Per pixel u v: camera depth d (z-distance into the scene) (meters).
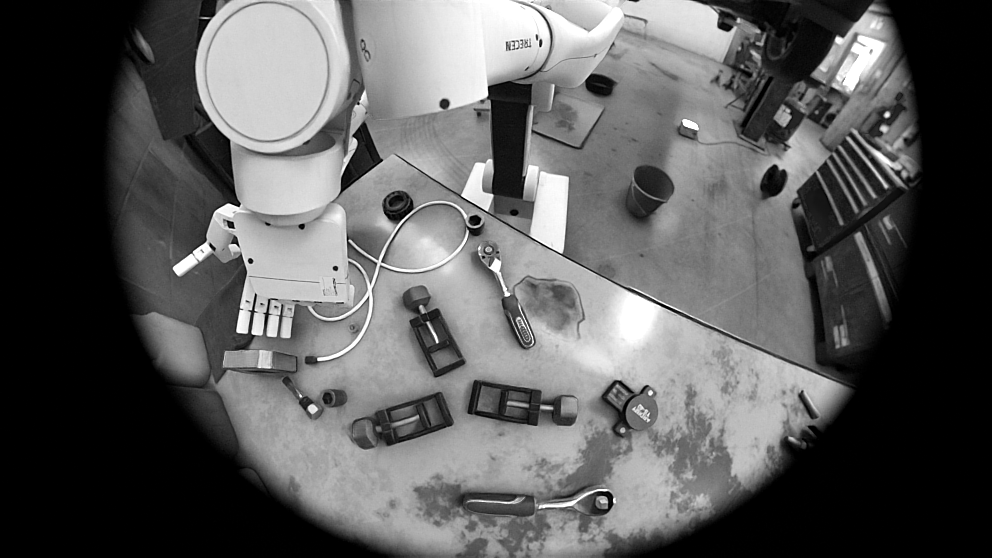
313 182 0.111
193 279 0.402
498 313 0.296
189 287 0.366
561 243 0.991
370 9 0.092
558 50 0.218
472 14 0.115
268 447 0.118
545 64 0.222
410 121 2.267
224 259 0.126
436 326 0.277
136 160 0.350
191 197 0.635
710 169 1.894
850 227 0.797
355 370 0.220
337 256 0.142
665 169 1.875
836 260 0.833
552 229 1.039
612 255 1.335
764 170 1.914
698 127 2.408
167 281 0.295
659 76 3.452
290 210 0.102
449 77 0.115
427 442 0.171
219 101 0.066
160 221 0.375
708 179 1.799
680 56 4.638
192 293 0.364
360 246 0.352
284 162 0.094
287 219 0.110
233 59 0.064
